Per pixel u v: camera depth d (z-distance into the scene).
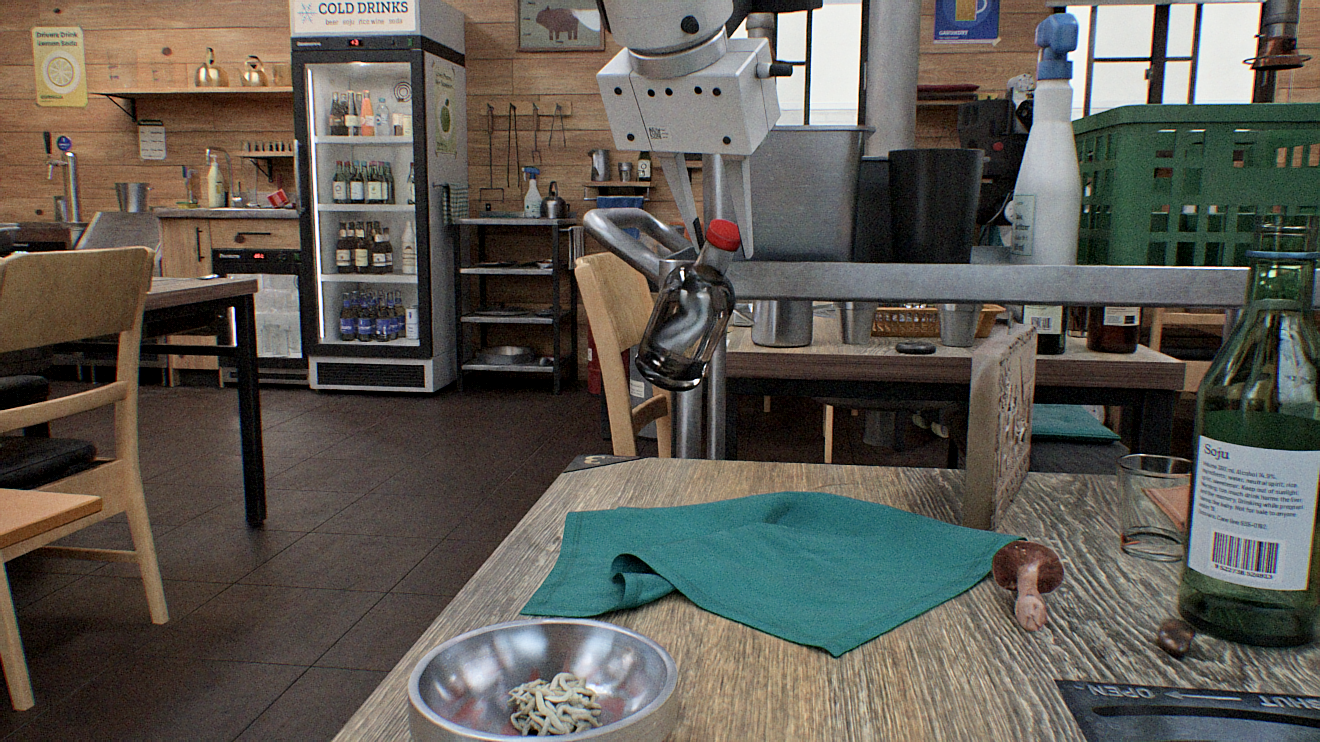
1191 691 0.454
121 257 2.014
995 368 0.639
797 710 0.439
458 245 4.927
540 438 4.062
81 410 2.020
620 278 1.941
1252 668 0.481
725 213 0.960
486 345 5.421
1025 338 0.735
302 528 2.926
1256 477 0.491
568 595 0.563
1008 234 4.209
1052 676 0.472
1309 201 0.912
